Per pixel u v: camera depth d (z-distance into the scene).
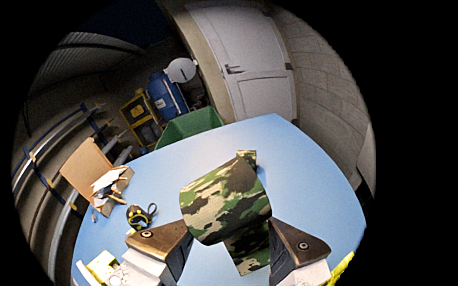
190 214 0.066
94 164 0.478
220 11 0.318
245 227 0.060
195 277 0.151
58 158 0.772
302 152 0.245
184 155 0.466
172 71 1.049
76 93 0.980
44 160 0.526
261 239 0.089
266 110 1.101
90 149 0.456
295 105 0.958
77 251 0.250
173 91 1.801
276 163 0.269
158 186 0.389
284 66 0.667
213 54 0.741
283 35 0.338
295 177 0.213
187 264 0.178
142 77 2.045
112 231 0.303
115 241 0.267
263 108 1.091
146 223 0.275
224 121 1.238
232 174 0.066
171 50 1.634
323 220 0.107
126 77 1.974
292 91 0.846
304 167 0.214
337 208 0.093
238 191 0.060
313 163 0.203
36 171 0.358
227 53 0.723
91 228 0.348
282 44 0.451
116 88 2.081
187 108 1.969
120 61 1.333
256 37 0.507
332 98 0.332
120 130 2.185
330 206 0.111
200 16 0.398
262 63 0.728
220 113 1.178
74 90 0.915
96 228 0.338
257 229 0.093
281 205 0.190
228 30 0.515
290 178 0.219
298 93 0.834
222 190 0.064
